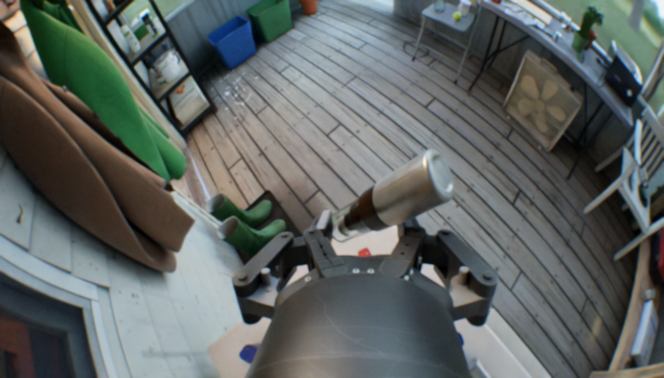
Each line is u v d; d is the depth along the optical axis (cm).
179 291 58.6
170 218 47.6
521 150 138.3
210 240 111.9
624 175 65.4
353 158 157.4
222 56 212.8
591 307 80.0
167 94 160.1
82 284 26.0
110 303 31.4
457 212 130.0
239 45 216.7
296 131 175.7
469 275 10.2
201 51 225.6
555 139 119.9
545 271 101.9
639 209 57.4
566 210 112.5
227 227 114.5
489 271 9.5
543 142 134.1
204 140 191.0
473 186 134.6
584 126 111.2
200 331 54.6
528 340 88.8
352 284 6.5
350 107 177.4
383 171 149.8
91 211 29.0
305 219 144.4
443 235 13.7
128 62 120.9
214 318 66.4
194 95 186.9
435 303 6.4
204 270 83.7
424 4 194.7
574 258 98.1
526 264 107.4
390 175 15.6
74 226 30.5
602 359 59.1
